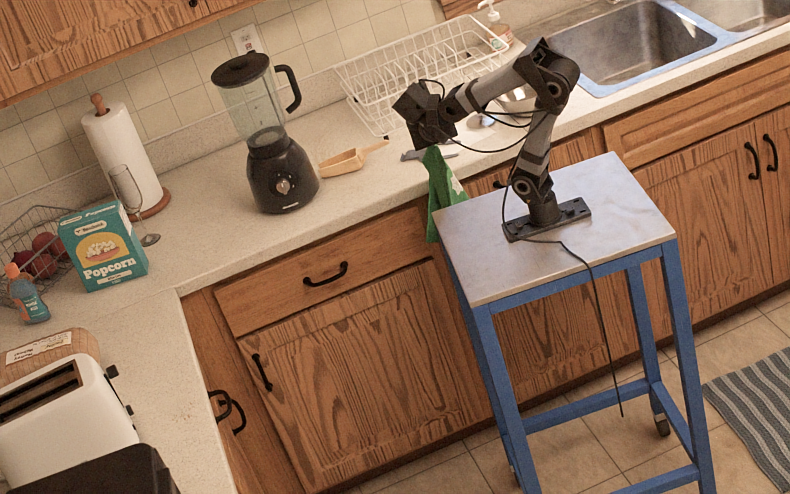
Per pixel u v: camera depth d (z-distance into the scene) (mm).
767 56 2965
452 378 3121
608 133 2909
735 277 3269
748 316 3436
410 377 3079
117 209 2718
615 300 3165
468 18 3313
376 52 3279
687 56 2941
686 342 2510
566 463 3163
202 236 2888
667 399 2955
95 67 2768
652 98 2882
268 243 2767
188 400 2341
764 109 3021
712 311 3294
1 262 3097
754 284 3296
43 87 2751
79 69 2758
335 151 3061
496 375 2467
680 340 2505
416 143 2583
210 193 3069
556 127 2839
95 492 1633
